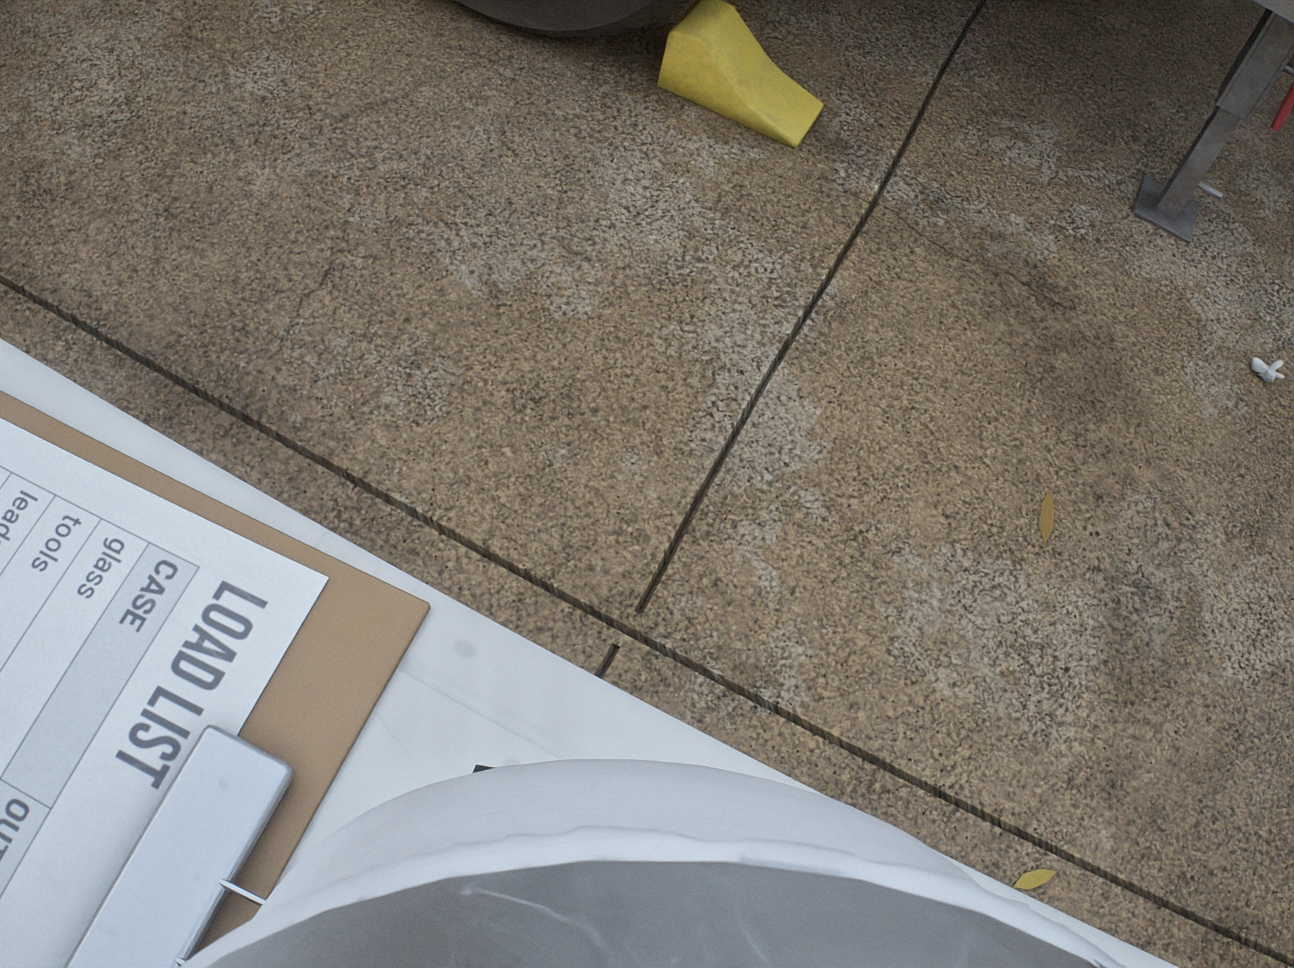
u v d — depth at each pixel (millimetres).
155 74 1487
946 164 1622
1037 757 1197
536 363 1343
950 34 1784
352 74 1533
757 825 95
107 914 297
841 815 103
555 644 1180
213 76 1498
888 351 1432
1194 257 1622
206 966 60
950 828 1145
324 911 58
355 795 338
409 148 1479
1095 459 1403
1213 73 1880
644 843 59
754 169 1552
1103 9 1911
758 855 58
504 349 1346
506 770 107
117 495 368
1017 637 1264
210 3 1572
